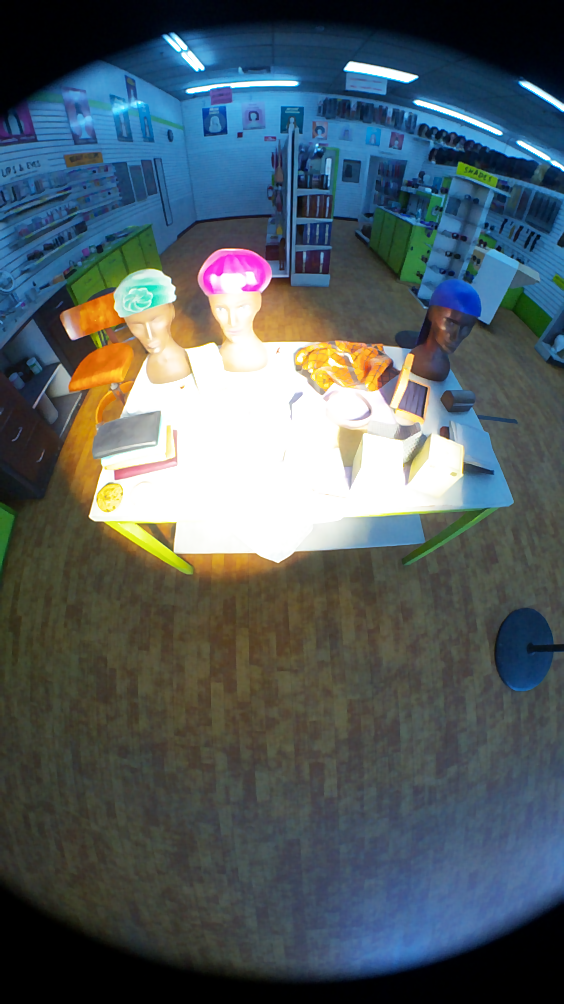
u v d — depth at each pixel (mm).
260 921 447
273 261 2957
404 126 2741
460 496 673
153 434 589
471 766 892
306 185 1749
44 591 1248
